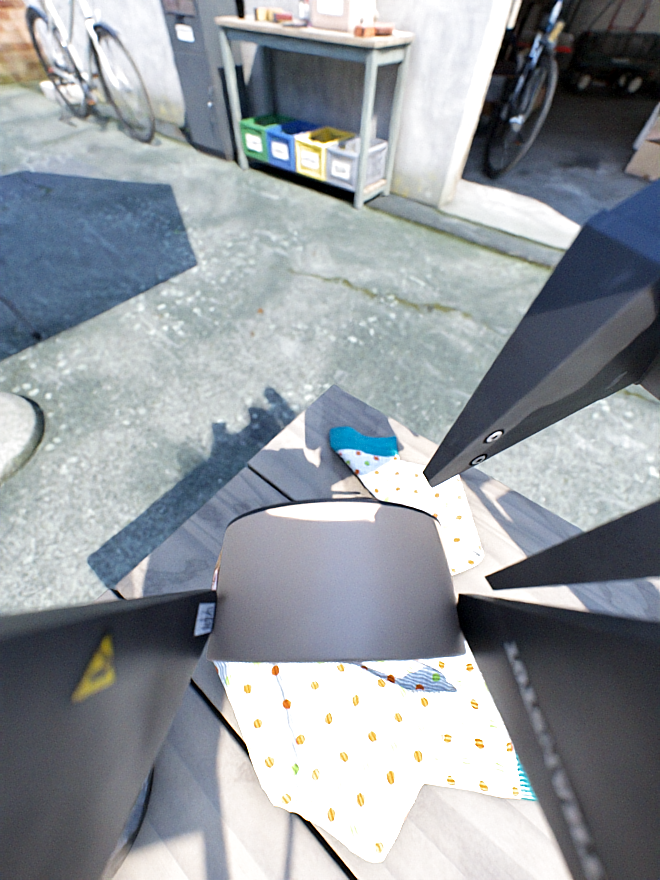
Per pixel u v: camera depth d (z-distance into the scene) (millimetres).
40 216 2254
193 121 2873
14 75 4424
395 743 202
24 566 967
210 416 1303
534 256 2121
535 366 95
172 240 2114
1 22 4146
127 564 976
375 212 2435
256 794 199
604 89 5215
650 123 3300
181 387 1388
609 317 80
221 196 2530
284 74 2581
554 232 2311
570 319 87
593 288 83
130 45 3298
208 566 273
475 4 1775
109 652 62
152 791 199
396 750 200
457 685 229
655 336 97
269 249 2081
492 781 200
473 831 193
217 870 182
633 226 78
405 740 203
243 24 2122
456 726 216
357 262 2015
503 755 206
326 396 384
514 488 1152
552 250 2166
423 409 1350
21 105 3832
